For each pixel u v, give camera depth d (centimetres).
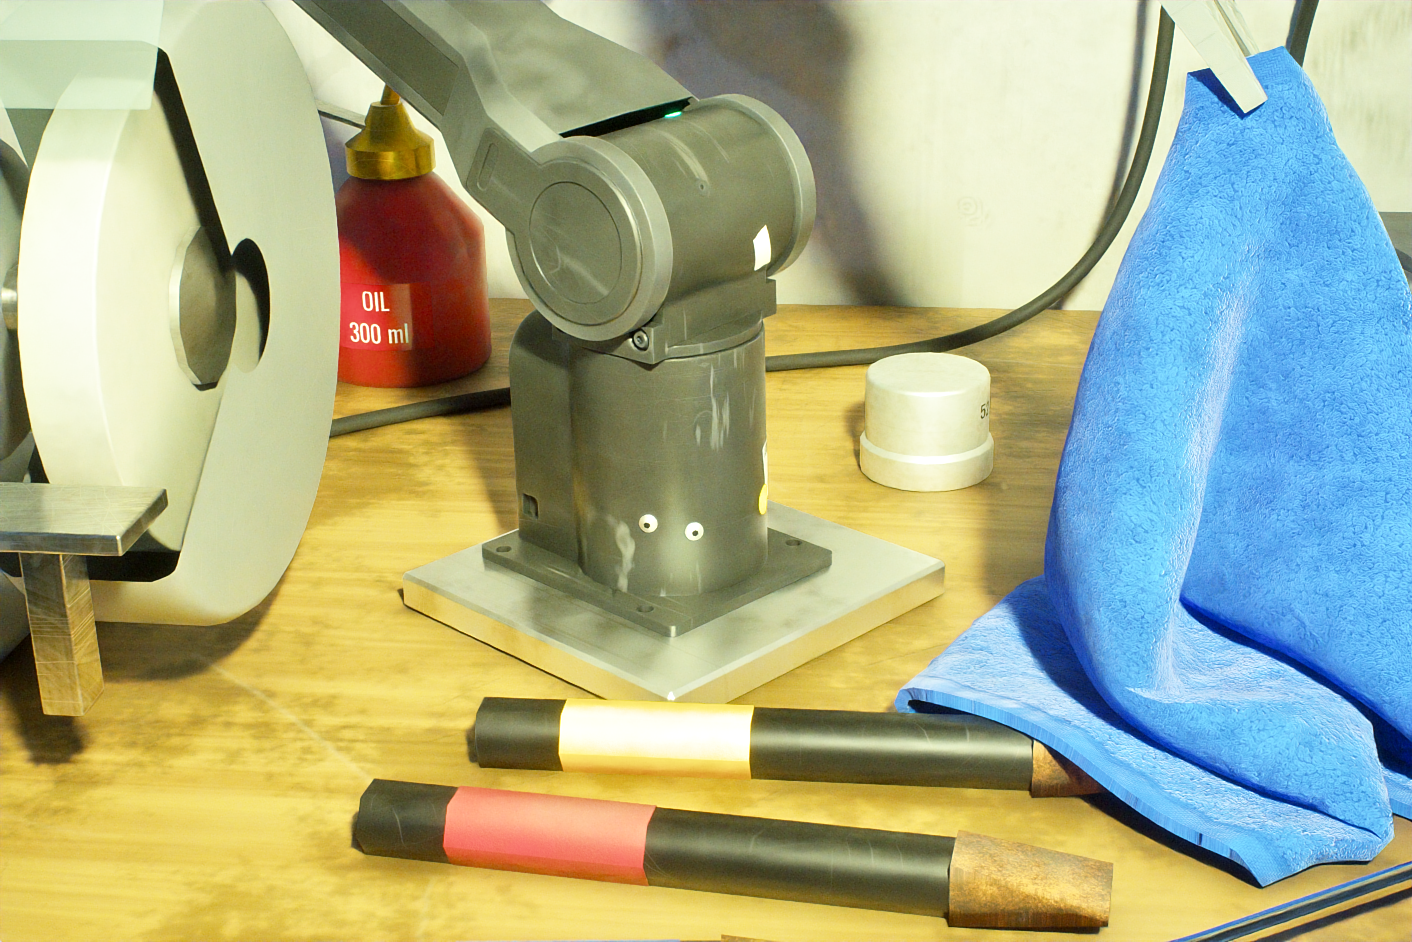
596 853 56.1
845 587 70.4
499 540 73.7
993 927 54.5
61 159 57.2
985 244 102.0
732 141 66.8
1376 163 98.1
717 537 68.8
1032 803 60.0
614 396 67.1
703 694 64.8
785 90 100.6
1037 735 59.5
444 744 63.9
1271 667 60.7
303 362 68.5
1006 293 102.8
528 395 71.1
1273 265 57.5
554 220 65.1
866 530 78.1
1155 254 57.1
